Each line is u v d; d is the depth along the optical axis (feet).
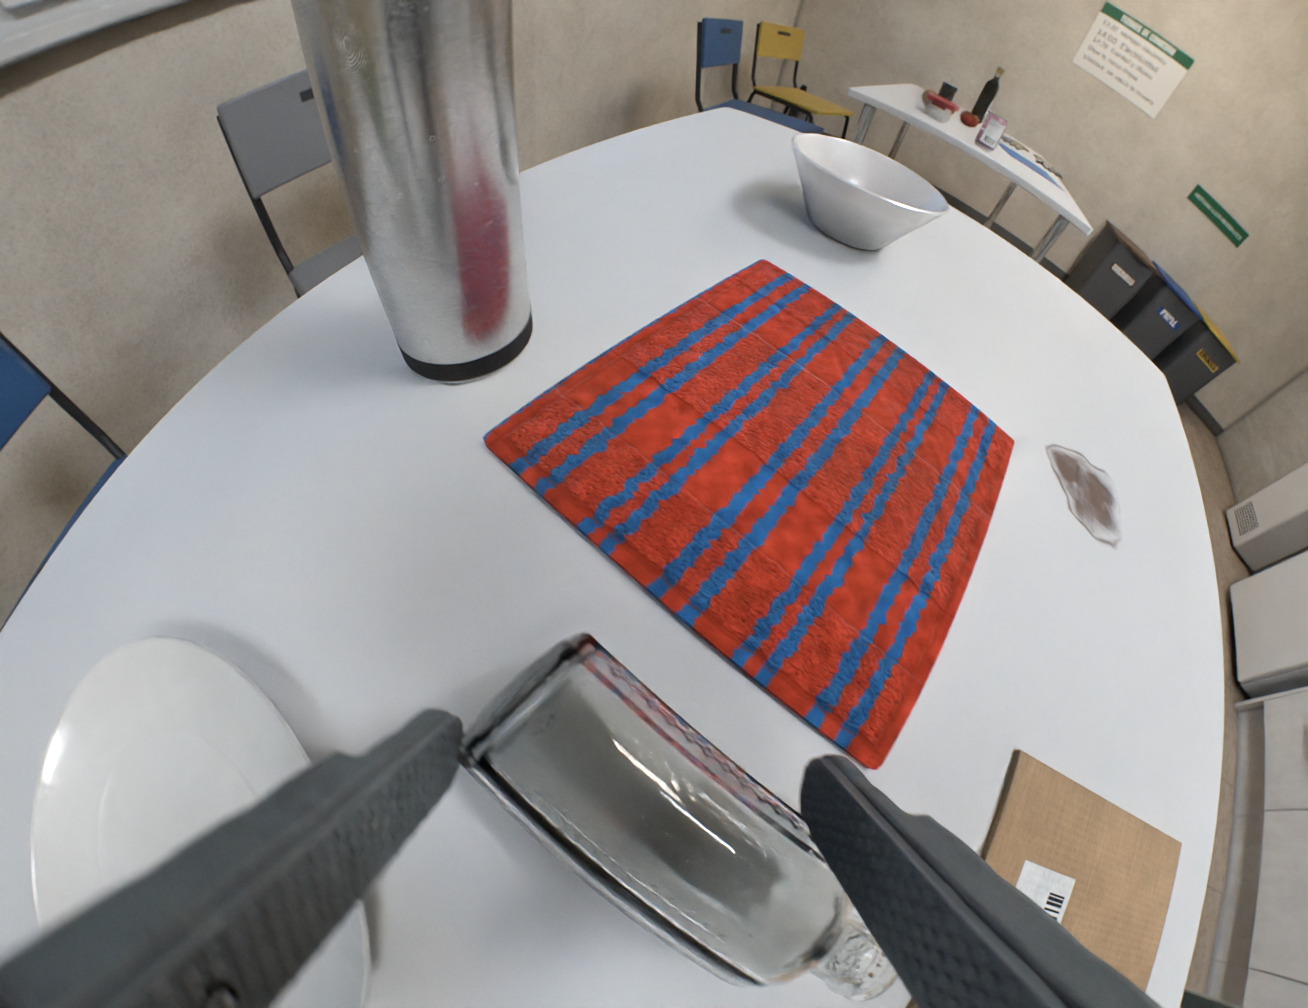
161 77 0.998
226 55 1.229
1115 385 1.130
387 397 0.686
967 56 5.022
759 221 1.110
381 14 0.219
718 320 0.849
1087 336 1.253
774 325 0.867
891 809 0.280
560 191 1.068
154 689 0.375
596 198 1.064
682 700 0.539
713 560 0.617
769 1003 0.360
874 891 0.234
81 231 1.120
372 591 0.542
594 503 0.632
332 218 2.868
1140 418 1.078
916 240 1.256
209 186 1.763
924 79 5.911
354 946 0.295
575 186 1.090
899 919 0.198
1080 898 0.407
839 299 0.977
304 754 0.382
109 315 1.574
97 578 0.442
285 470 0.599
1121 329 6.209
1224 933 1.598
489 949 0.364
